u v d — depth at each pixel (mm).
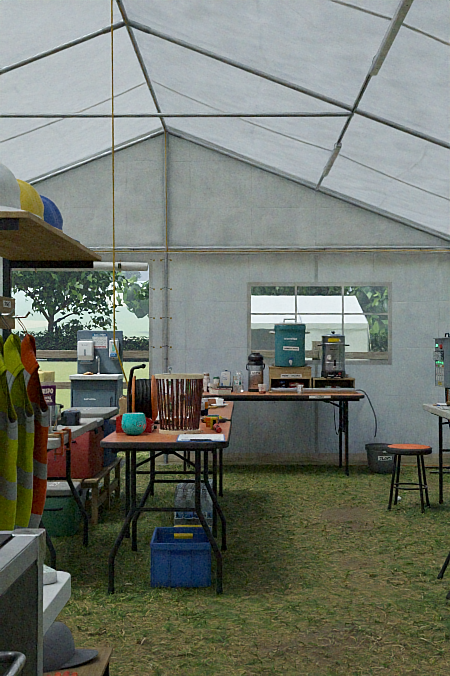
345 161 7608
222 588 4302
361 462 8921
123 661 3395
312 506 6638
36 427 2841
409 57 4840
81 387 9888
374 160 7183
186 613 3957
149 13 5837
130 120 8382
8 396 2461
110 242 9036
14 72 6250
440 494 6757
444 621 3891
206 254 8976
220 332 8965
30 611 1111
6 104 6752
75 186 9051
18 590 1051
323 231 8997
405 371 8926
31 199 2287
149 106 8209
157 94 7918
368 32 4731
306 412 8939
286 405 8944
